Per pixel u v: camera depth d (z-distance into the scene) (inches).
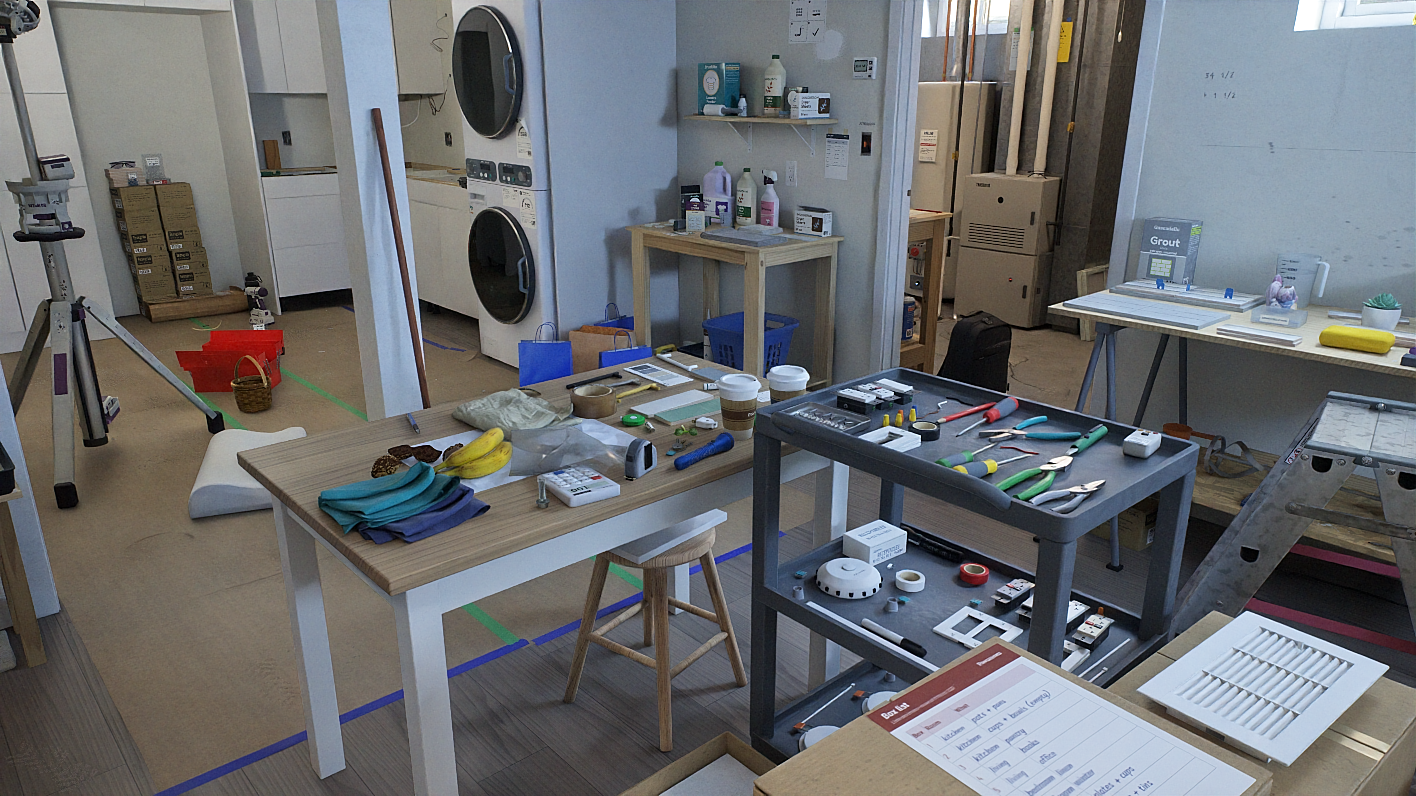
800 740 78.23
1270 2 113.29
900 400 73.67
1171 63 122.55
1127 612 69.52
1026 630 68.78
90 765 84.97
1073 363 204.65
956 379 163.58
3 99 200.93
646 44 185.30
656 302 202.06
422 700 61.10
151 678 97.00
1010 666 41.40
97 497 139.01
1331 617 108.02
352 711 91.62
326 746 82.36
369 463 72.85
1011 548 123.45
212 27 236.80
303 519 65.61
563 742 87.25
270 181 238.26
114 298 243.83
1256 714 52.55
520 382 175.97
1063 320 228.76
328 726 82.04
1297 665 56.87
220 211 255.19
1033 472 59.75
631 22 181.90
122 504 136.68
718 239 162.57
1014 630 68.34
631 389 90.40
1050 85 222.51
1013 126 230.98
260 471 71.45
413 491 63.91
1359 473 116.60
